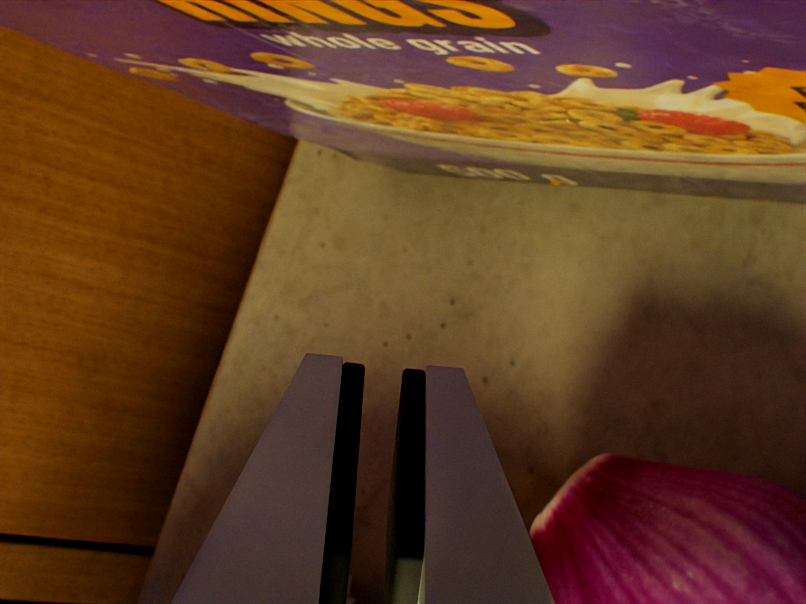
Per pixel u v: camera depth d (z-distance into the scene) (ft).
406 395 0.541
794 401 1.382
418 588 0.465
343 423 0.521
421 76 1.155
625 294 1.470
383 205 1.604
